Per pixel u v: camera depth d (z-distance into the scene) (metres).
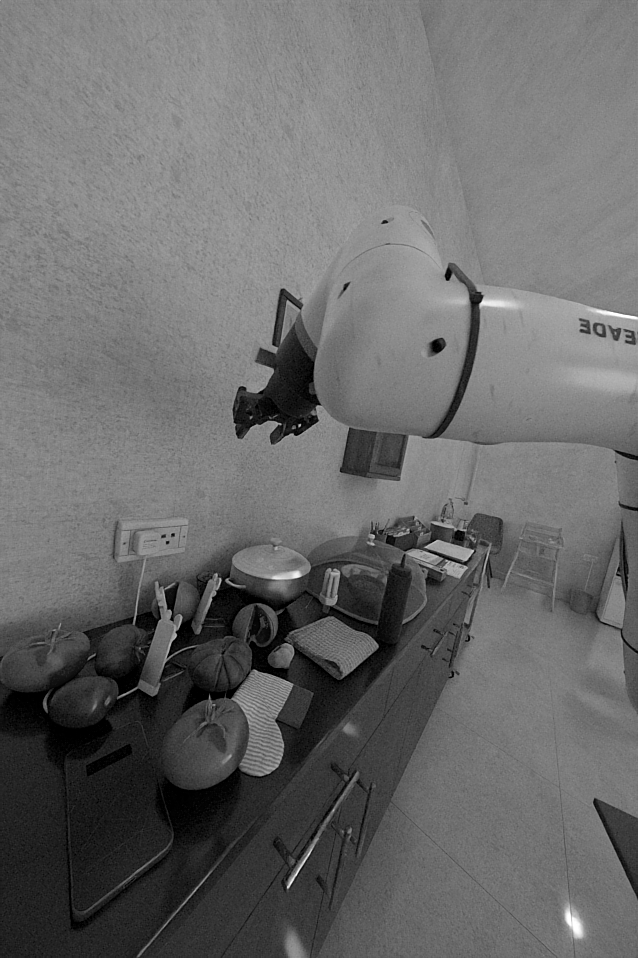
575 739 1.511
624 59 0.939
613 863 1.009
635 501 0.398
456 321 0.160
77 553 0.492
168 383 0.552
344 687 0.498
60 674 0.384
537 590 3.722
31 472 0.428
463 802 1.116
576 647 2.482
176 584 0.590
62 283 0.414
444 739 1.371
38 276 0.394
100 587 0.530
